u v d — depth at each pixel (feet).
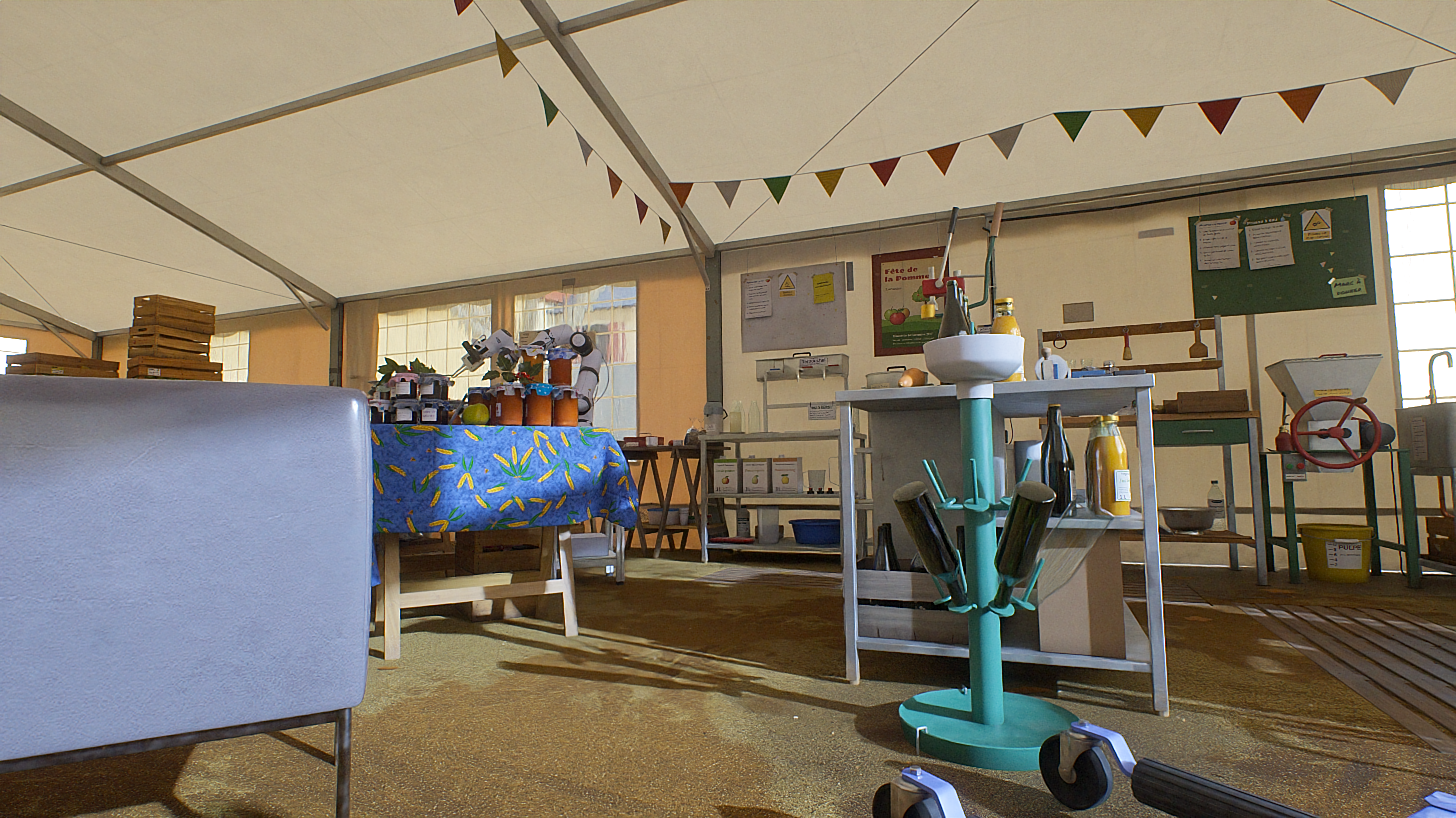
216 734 3.019
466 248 19.676
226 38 13.666
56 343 27.298
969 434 5.442
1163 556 14.271
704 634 8.782
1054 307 15.330
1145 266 14.733
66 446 2.783
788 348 17.462
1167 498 14.321
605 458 8.877
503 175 16.607
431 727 5.712
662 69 13.335
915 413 7.945
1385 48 11.370
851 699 6.252
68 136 16.906
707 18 12.221
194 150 17.035
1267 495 13.163
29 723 2.675
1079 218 15.253
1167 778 3.718
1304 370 12.125
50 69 14.980
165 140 16.531
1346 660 7.251
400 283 22.066
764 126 14.345
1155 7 11.115
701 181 16.159
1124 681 6.655
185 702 2.893
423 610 10.567
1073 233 15.283
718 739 5.373
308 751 5.253
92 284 24.236
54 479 2.753
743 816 4.180
